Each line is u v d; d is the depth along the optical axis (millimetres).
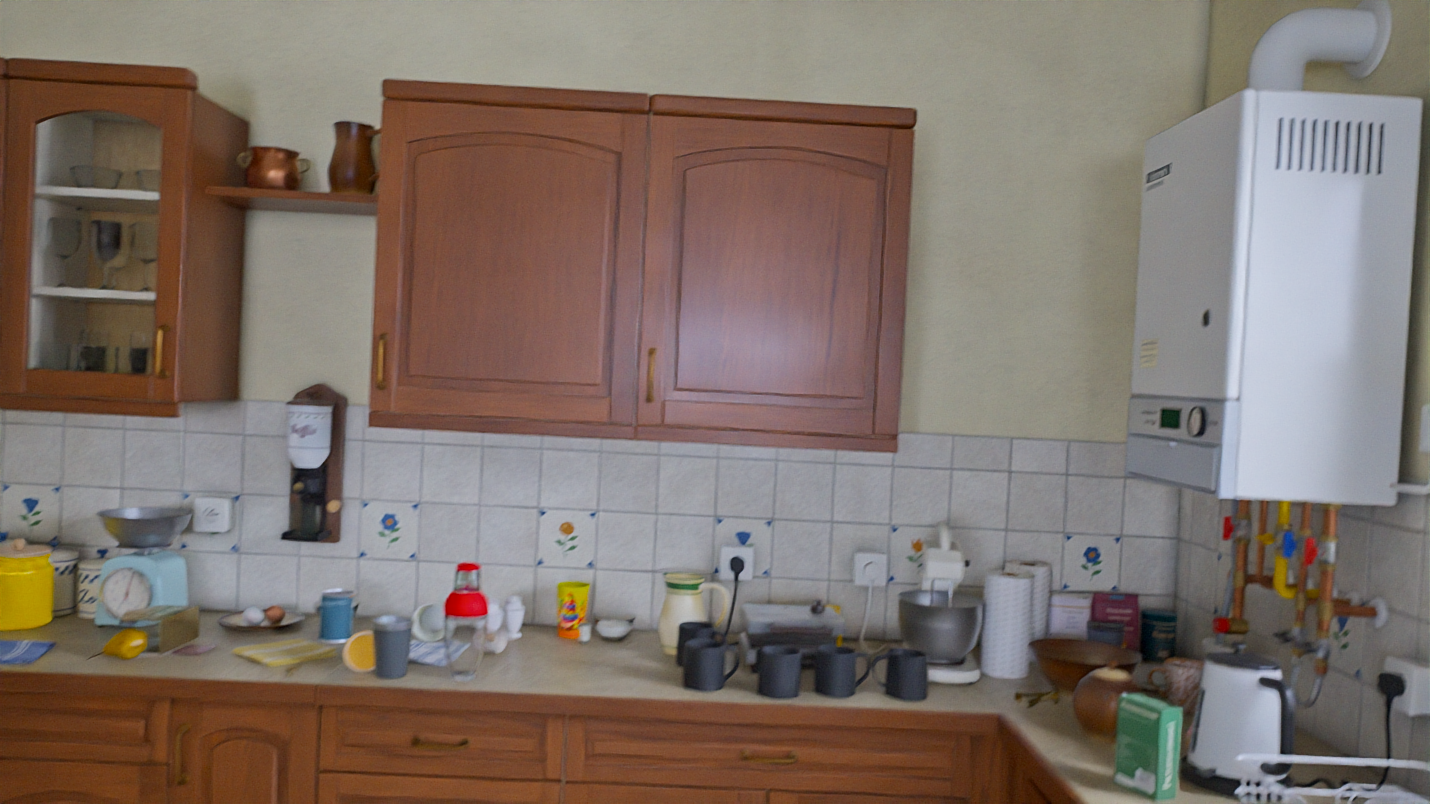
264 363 2890
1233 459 2011
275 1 2870
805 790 2350
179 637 2538
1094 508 2941
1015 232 2925
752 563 2885
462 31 2882
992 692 2497
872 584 2873
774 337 2579
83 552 2887
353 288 2891
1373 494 2018
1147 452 2324
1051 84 2918
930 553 2584
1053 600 2838
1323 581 2075
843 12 2902
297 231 2885
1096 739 2177
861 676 2577
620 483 2913
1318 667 2078
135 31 2864
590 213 2563
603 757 2350
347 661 2391
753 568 2925
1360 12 2184
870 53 2906
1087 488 2940
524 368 2568
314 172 2882
